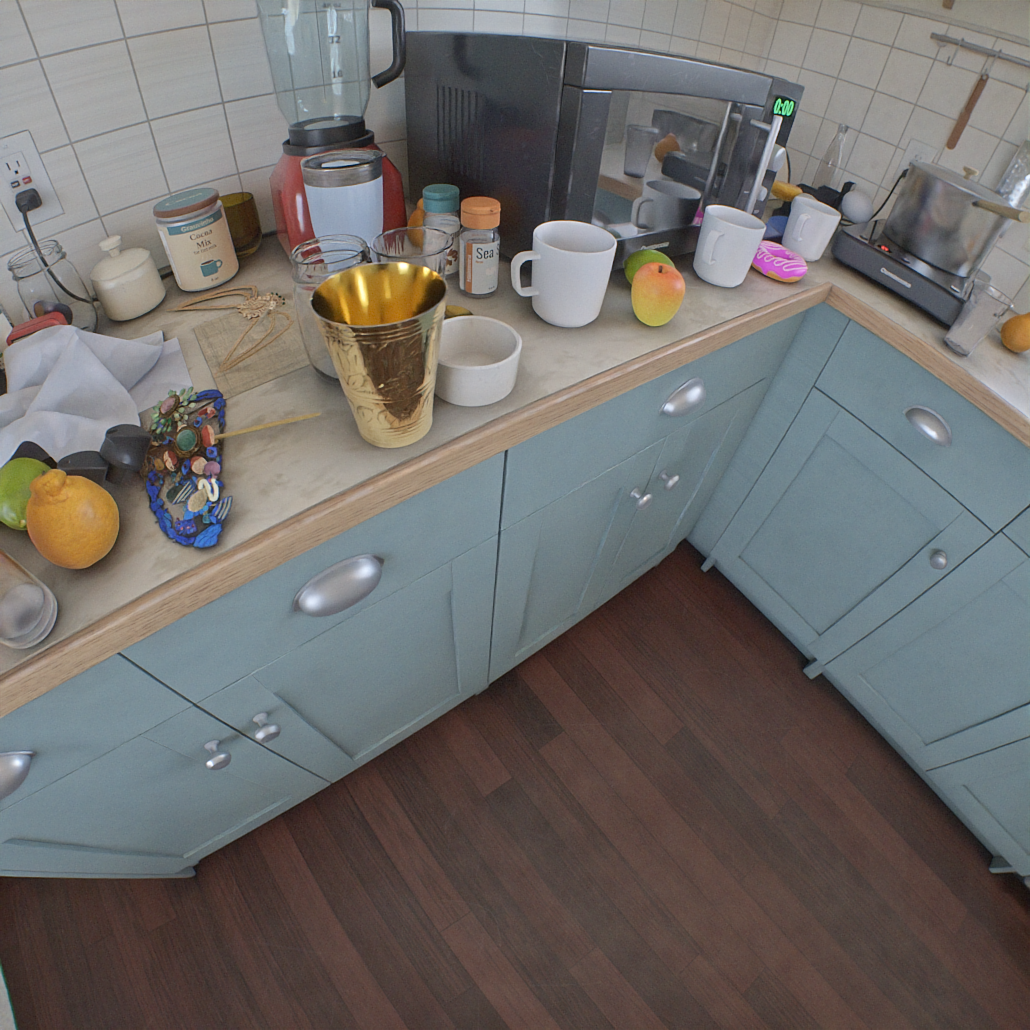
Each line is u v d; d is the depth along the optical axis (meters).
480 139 0.545
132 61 0.425
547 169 0.489
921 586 0.824
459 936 0.830
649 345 0.532
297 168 0.519
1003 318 0.786
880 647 0.961
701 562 1.444
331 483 0.384
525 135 0.486
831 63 0.881
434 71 0.539
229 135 0.567
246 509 0.364
